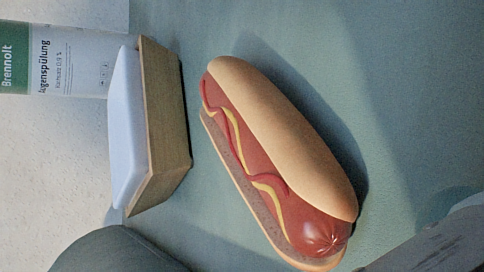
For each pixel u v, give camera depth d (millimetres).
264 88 253
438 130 174
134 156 396
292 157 207
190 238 418
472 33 163
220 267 354
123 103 497
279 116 229
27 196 709
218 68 283
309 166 200
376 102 204
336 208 190
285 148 212
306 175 197
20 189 705
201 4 409
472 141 162
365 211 208
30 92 508
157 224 518
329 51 236
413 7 187
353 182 216
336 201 191
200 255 394
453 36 170
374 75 205
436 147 175
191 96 427
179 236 446
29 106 706
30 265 713
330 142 232
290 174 202
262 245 294
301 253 201
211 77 294
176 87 438
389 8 199
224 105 269
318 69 244
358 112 214
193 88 422
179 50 463
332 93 232
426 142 179
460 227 65
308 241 193
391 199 194
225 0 360
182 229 439
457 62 168
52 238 721
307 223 192
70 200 727
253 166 229
